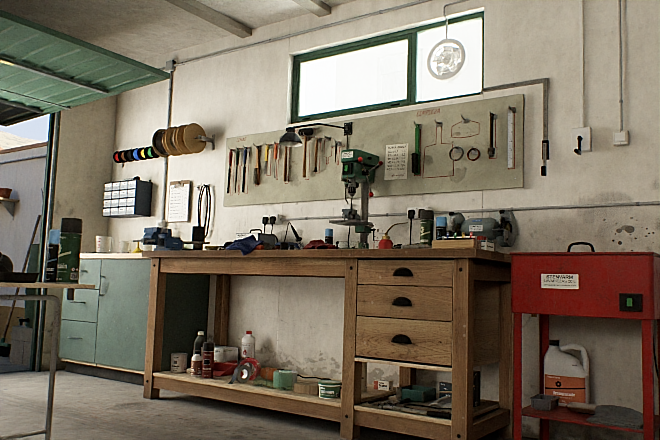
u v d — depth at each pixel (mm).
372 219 3791
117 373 4452
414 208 3580
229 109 4596
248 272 3457
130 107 5283
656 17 2988
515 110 3312
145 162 5095
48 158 4926
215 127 4662
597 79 3116
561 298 2593
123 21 4481
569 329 3073
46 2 4211
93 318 4564
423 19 3726
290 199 4137
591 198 3076
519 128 3290
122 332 4358
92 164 5190
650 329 2407
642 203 2923
